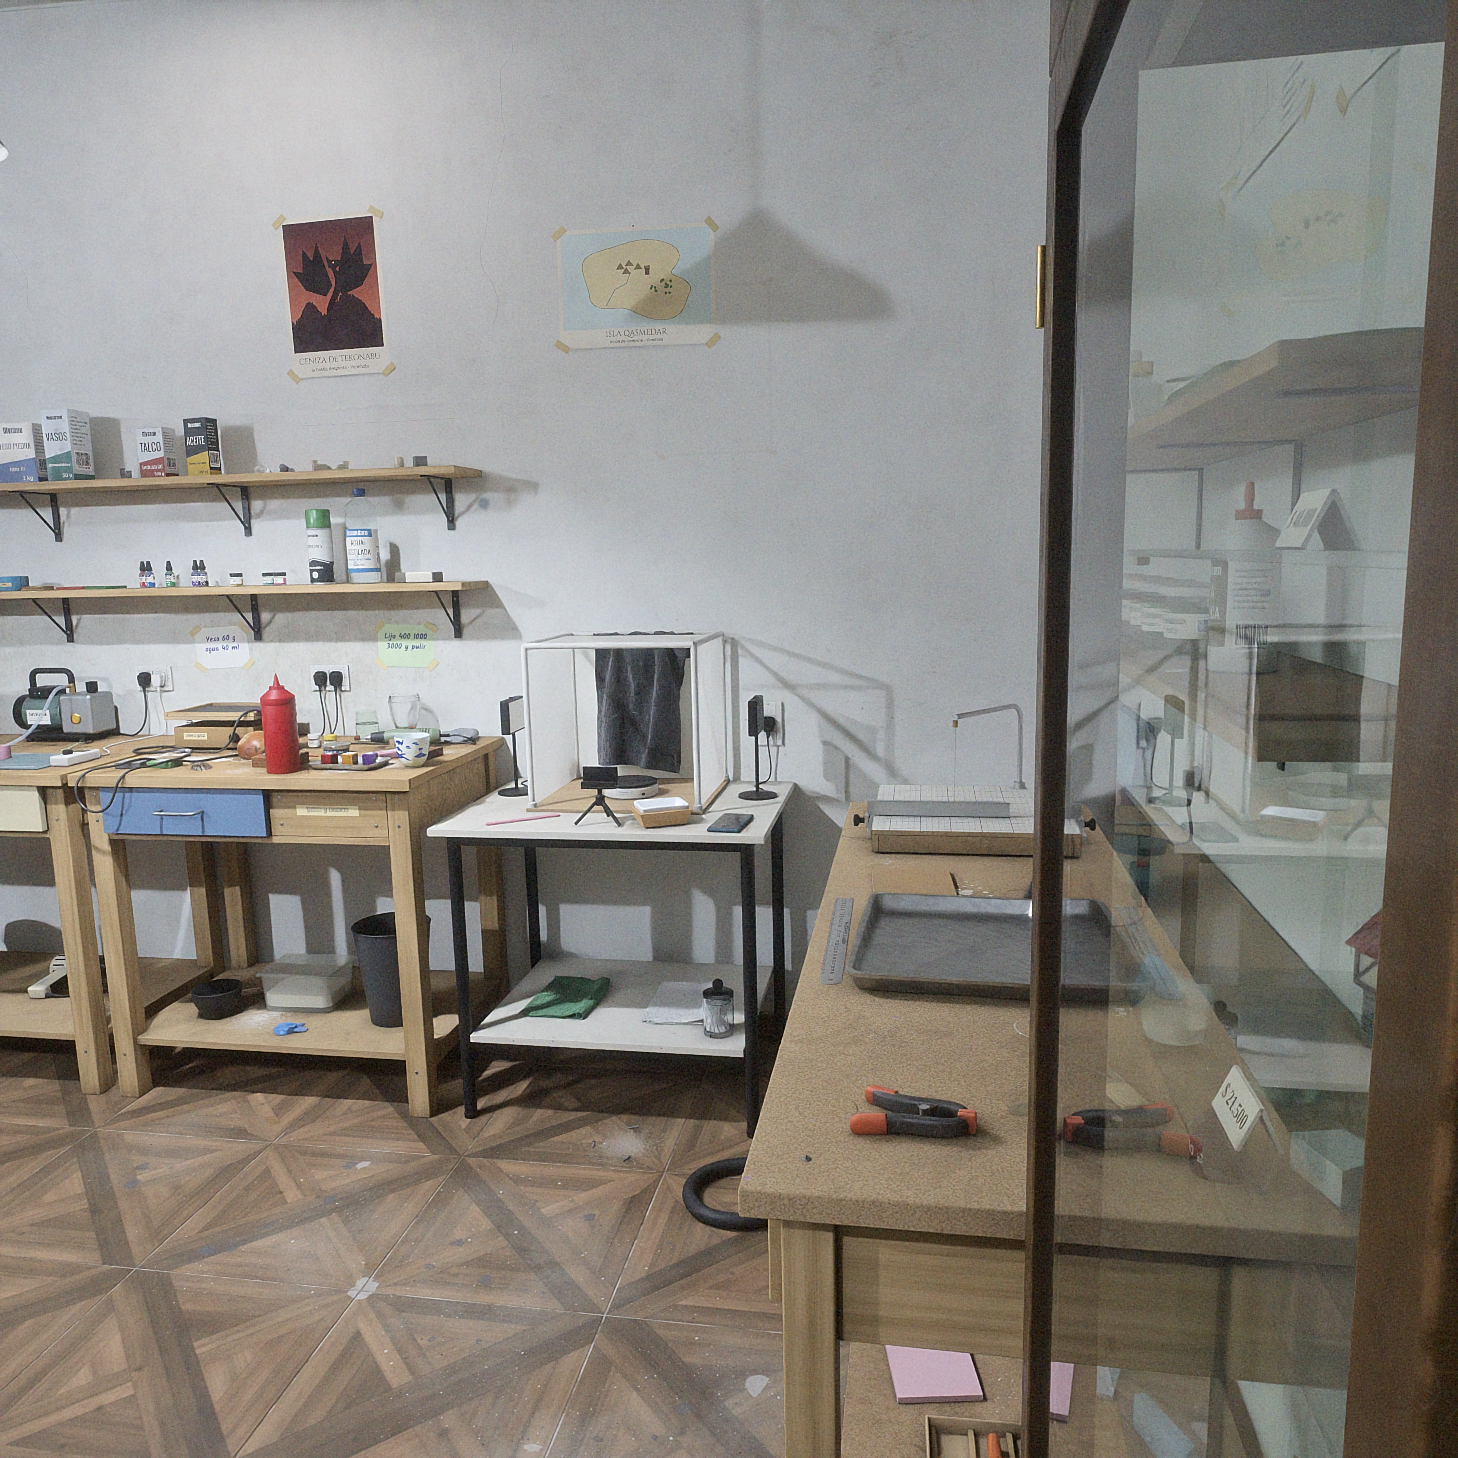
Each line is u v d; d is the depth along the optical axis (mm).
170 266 3135
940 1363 1630
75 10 3064
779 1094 1051
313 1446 1749
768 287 2862
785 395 2899
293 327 3100
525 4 2855
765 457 2933
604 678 3035
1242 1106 538
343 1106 2835
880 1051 1135
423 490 3111
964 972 1334
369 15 2928
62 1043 3251
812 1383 947
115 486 3077
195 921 3376
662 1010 2822
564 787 3004
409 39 2920
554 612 3102
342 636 3224
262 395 3149
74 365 3234
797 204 2818
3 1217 2386
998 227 2746
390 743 2993
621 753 3022
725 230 2859
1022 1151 942
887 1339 942
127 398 3222
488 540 3101
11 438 3174
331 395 3113
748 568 2988
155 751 3029
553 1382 1872
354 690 3245
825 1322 935
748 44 2778
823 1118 1004
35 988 3161
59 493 3308
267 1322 2036
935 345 2815
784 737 3045
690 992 2931
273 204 3055
